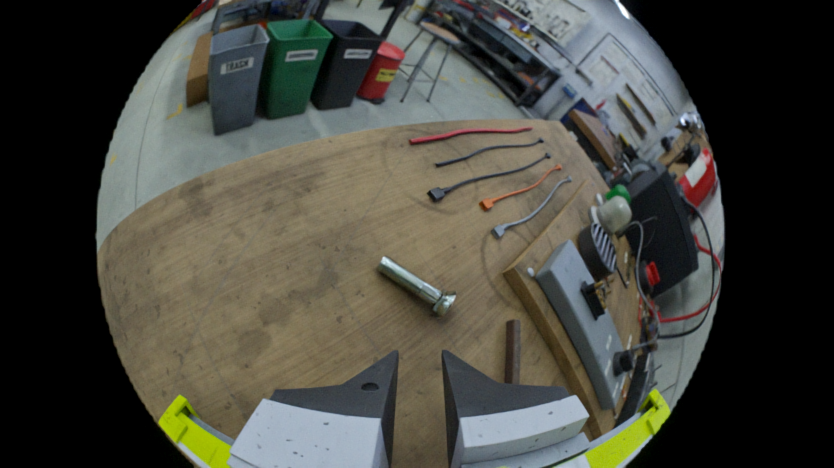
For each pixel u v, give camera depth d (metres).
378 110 1.738
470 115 2.344
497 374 0.167
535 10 2.539
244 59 0.786
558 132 0.541
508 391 0.070
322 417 0.057
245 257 0.132
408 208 0.202
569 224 0.290
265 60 1.026
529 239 0.257
